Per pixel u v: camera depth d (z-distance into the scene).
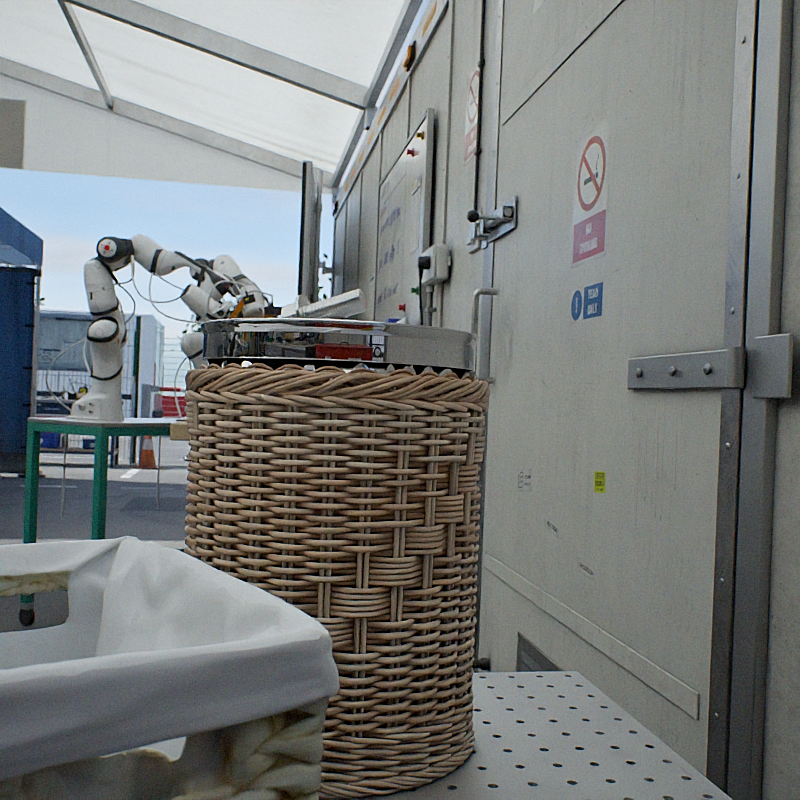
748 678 0.874
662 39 1.118
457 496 0.554
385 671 0.523
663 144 1.105
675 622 1.027
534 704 0.690
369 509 0.519
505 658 1.665
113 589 0.487
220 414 0.535
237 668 0.311
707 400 0.976
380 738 0.525
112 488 8.354
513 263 1.712
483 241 1.915
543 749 0.603
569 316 1.404
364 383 0.516
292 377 0.516
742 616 0.888
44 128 5.212
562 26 1.488
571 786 0.544
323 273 5.524
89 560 0.495
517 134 1.719
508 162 1.772
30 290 9.105
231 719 0.311
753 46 0.907
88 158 5.257
